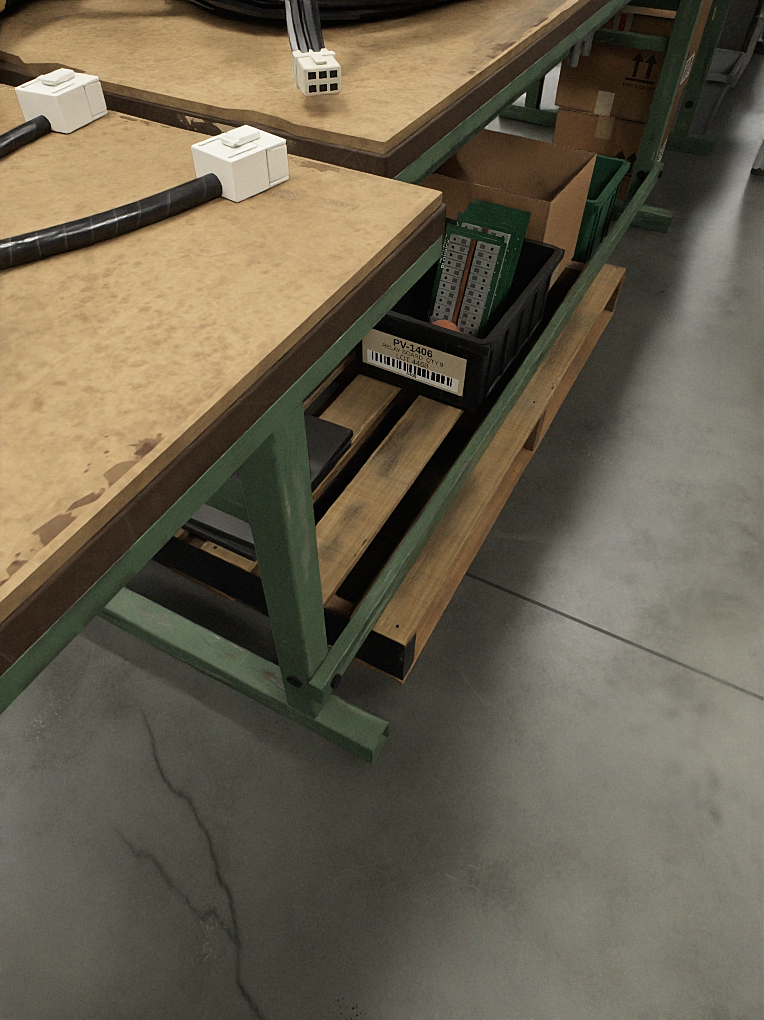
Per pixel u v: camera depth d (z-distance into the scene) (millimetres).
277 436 595
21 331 217
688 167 2406
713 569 1254
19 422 189
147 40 405
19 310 225
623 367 1651
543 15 444
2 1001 825
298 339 223
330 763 1014
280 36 412
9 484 174
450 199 1510
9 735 1040
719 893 905
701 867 925
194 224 265
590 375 1629
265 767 1010
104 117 336
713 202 2229
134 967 848
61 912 886
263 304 229
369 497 1202
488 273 1363
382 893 902
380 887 906
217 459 204
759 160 2329
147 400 196
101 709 1068
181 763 1013
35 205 274
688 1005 826
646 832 954
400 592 1070
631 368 1648
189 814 966
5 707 162
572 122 2096
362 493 1208
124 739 1037
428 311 1478
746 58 2710
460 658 1130
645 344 1713
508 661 1127
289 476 644
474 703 1078
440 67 376
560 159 1616
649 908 893
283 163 285
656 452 1456
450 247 1379
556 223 1497
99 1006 822
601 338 1729
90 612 177
